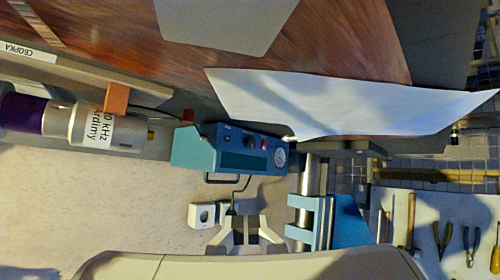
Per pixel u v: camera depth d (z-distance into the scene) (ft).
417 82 0.557
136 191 1.713
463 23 0.299
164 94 0.824
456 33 0.328
